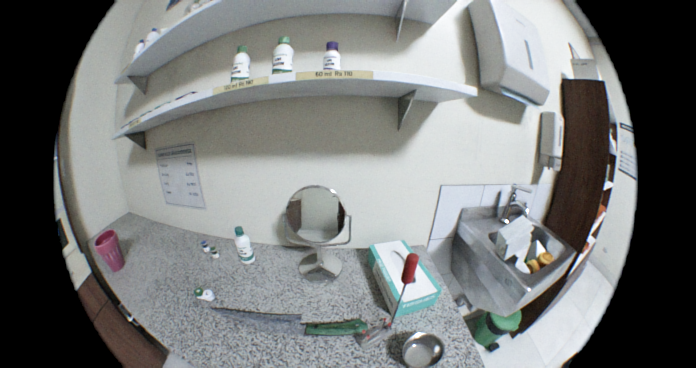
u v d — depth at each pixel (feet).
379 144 1.549
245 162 1.597
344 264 1.605
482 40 1.057
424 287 1.060
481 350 1.670
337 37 1.260
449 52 1.260
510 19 0.697
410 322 0.948
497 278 0.987
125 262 0.816
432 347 0.697
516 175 1.618
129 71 0.736
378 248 1.548
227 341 0.677
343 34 1.250
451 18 1.122
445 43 1.232
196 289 0.978
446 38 1.212
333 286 1.334
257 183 1.660
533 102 1.115
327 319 1.015
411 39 1.246
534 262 0.919
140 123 0.903
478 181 1.644
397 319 0.990
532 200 1.704
